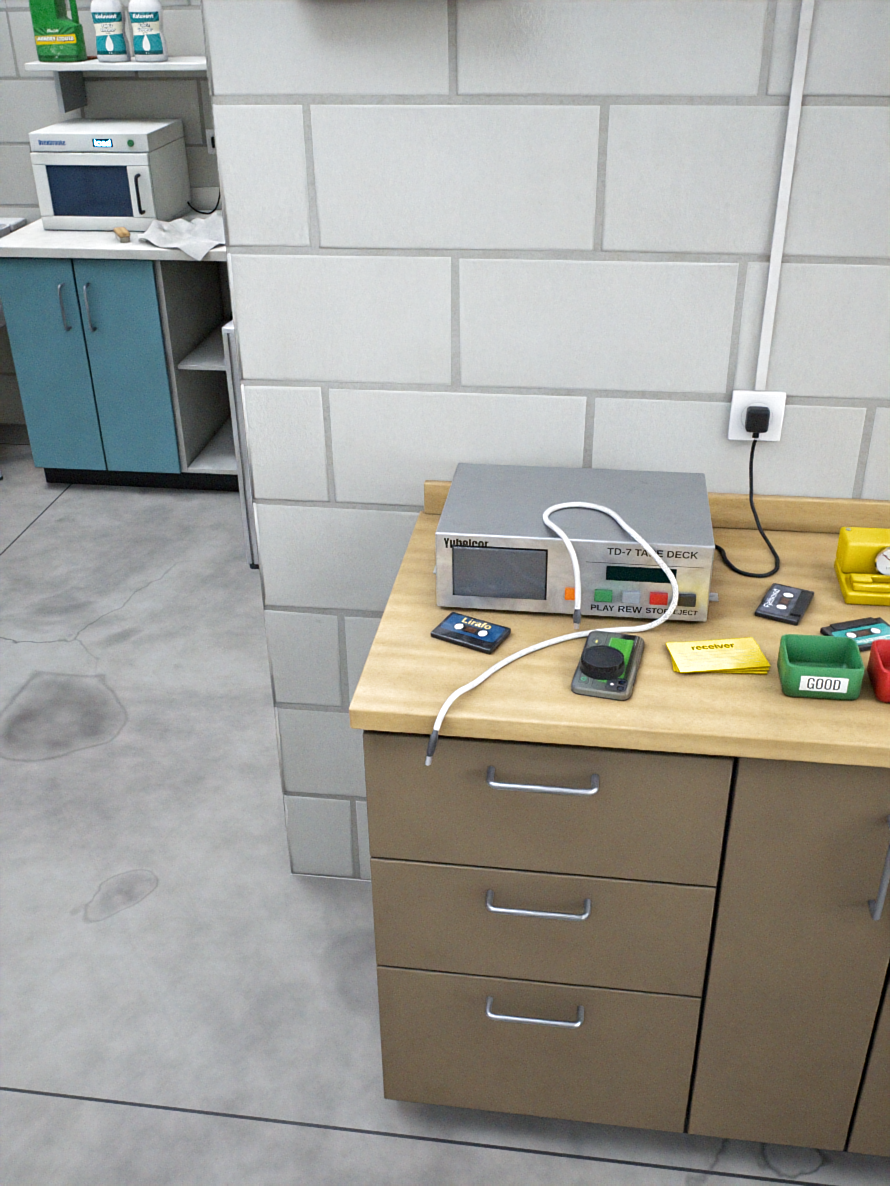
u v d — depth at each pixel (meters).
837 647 1.603
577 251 1.830
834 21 1.626
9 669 3.309
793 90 1.667
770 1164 1.951
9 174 4.439
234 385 3.504
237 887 2.538
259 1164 1.966
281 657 2.289
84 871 2.589
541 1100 1.909
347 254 1.884
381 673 1.627
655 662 1.640
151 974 2.330
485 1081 1.906
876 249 1.764
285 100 1.782
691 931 1.683
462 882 1.700
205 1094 2.087
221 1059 2.151
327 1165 1.963
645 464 1.986
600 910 1.688
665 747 1.514
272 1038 2.190
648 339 1.881
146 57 3.956
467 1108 2.053
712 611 1.760
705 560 1.668
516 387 1.952
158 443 4.209
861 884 1.597
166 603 3.621
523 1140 1.997
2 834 2.701
